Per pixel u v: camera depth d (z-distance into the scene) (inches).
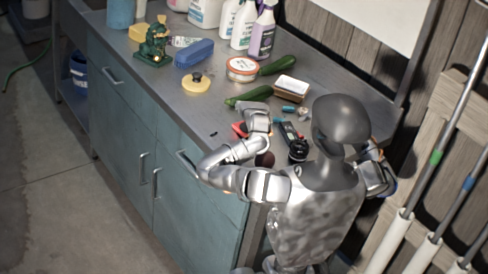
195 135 58.67
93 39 80.48
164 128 66.30
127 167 83.15
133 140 77.13
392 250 64.70
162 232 78.51
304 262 46.97
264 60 77.04
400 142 72.41
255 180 40.78
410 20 57.29
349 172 41.94
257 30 73.03
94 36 79.71
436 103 54.93
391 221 66.10
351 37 74.79
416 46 57.49
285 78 69.72
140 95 69.93
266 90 65.69
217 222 61.56
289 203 40.70
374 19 61.89
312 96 70.27
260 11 71.23
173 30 81.00
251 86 69.67
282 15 85.77
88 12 82.66
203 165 45.73
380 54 70.88
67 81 115.11
